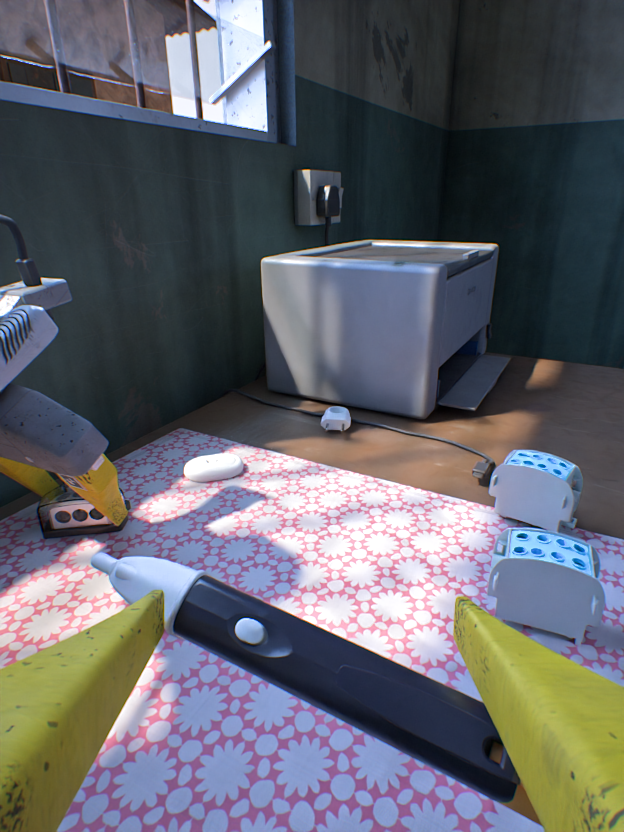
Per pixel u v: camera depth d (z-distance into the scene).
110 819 0.239
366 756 0.264
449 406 0.673
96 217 0.565
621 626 0.344
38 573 0.393
